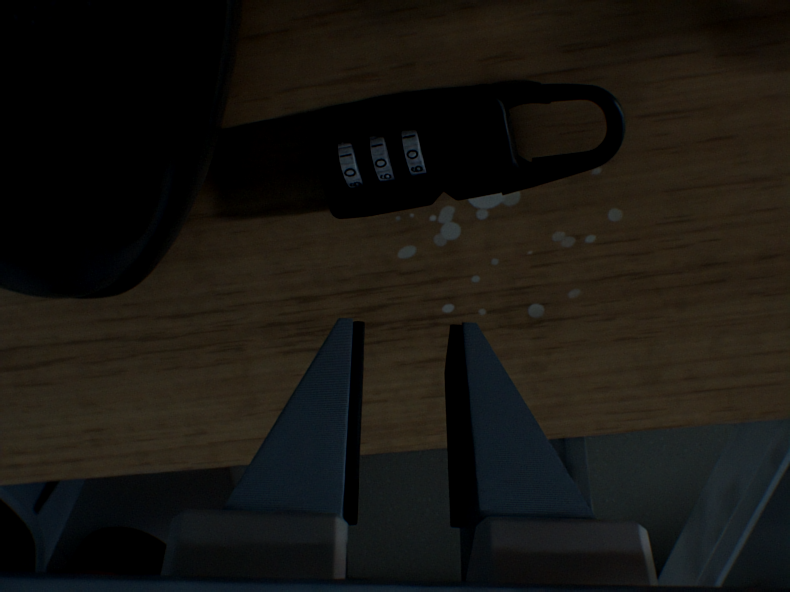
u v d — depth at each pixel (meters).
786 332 0.222
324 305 0.230
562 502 0.127
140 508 0.931
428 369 0.236
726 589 0.099
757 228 0.211
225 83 0.198
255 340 0.237
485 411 0.141
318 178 0.215
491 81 0.201
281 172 0.215
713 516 0.386
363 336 0.155
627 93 0.199
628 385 0.233
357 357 0.151
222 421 0.250
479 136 0.195
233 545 0.114
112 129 0.180
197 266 0.228
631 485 1.354
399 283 0.225
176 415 0.250
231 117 0.210
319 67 0.203
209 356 0.240
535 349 0.230
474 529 0.130
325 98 0.206
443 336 0.231
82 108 0.175
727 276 0.217
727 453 0.389
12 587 0.094
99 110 0.177
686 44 0.193
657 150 0.204
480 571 0.115
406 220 0.218
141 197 0.192
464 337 0.155
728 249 0.214
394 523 1.429
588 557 0.116
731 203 0.208
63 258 0.191
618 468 1.342
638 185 0.208
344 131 0.197
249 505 0.123
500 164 0.197
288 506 0.124
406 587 0.096
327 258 0.224
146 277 0.213
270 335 0.236
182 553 0.113
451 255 0.221
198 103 0.195
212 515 0.117
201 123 0.196
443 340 0.232
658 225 0.212
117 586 0.094
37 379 0.249
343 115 0.198
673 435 1.307
